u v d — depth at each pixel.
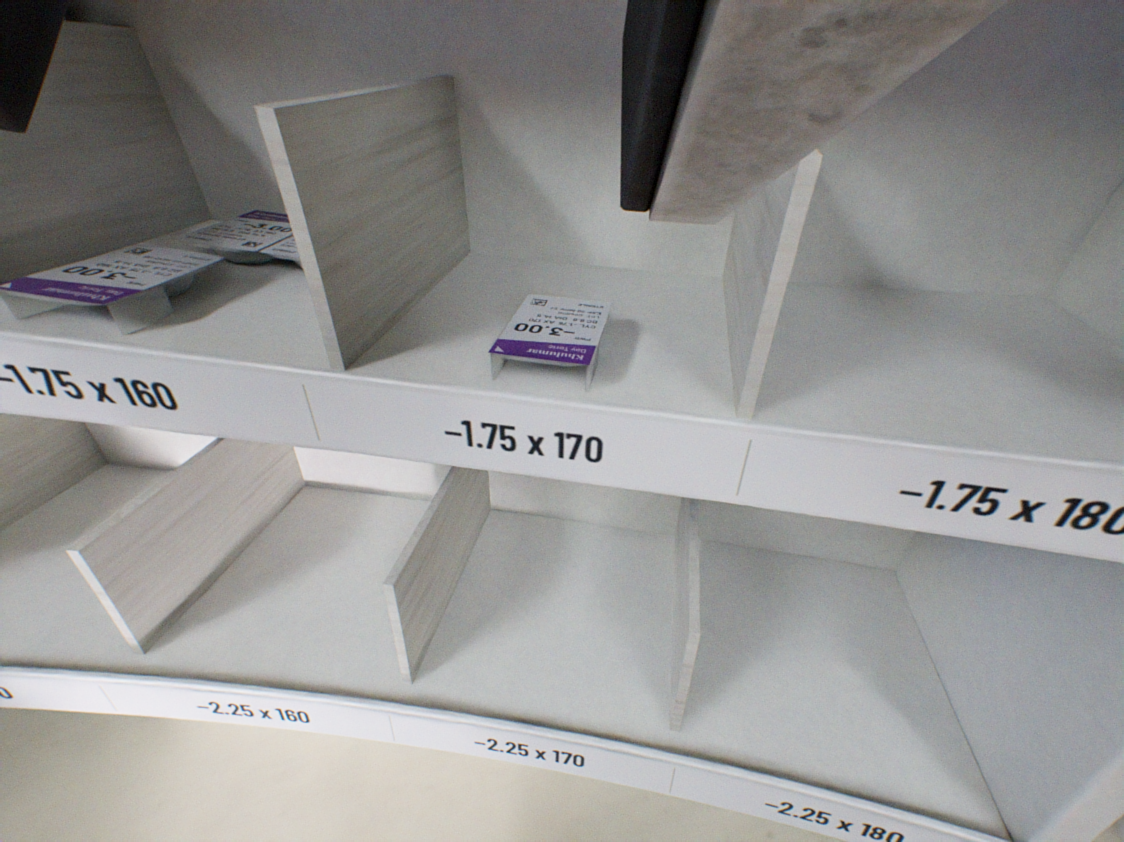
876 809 0.219
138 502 0.251
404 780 0.452
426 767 0.459
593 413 0.142
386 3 0.213
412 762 0.462
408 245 0.196
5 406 0.170
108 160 0.224
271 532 0.324
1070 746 0.200
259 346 0.175
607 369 0.173
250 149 0.248
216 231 0.226
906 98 0.204
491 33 0.211
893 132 0.210
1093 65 0.196
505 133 0.228
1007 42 0.195
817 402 0.162
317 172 0.145
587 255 0.248
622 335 0.194
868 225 0.226
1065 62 0.196
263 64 0.230
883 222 0.225
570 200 0.237
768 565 0.317
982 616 0.245
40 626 0.278
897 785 0.233
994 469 0.134
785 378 0.173
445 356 0.176
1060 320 0.213
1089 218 0.218
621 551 0.320
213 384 0.155
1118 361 0.188
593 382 0.167
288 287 0.212
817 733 0.246
